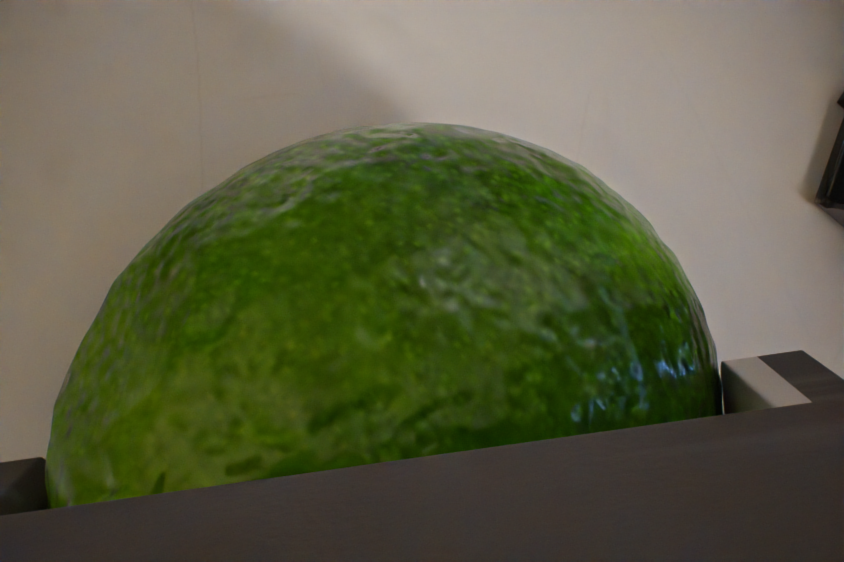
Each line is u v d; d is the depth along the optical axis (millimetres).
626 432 77
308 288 116
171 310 121
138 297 127
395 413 113
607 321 123
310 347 114
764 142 181
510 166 130
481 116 175
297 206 123
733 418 77
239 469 112
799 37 182
